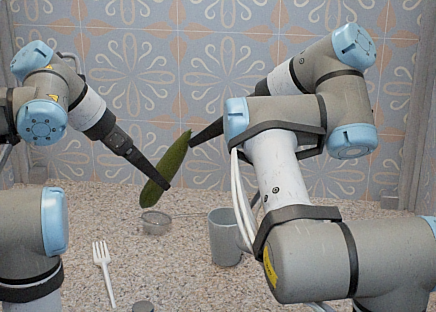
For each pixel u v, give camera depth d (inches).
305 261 22.39
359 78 30.13
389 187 61.73
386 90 57.65
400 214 60.25
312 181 62.66
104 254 54.00
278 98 29.32
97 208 61.20
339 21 55.62
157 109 61.77
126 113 62.44
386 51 56.14
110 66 60.56
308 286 22.48
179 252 54.30
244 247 27.67
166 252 54.29
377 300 23.69
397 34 55.37
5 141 32.61
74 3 58.42
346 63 30.18
